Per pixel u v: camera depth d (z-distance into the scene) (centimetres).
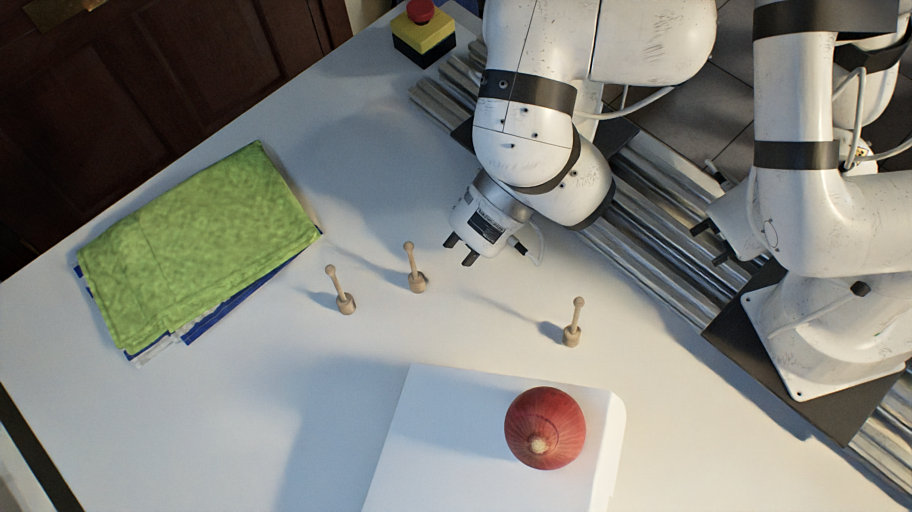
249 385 81.6
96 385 82.6
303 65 185.2
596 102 85.1
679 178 88.7
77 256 89.8
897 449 71.4
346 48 107.0
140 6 141.6
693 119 198.3
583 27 50.1
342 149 97.6
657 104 201.6
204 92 167.6
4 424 124.4
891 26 50.9
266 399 80.7
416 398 71.1
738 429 76.2
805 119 50.9
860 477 73.2
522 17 50.7
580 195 63.7
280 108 101.9
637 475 74.4
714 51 210.2
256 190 91.4
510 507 61.3
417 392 71.5
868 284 60.7
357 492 75.1
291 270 88.7
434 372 71.9
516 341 82.5
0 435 19.8
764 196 55.6
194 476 76.9
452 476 64.9
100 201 166.7
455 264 87.9
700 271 84.3
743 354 76.5
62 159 151.2
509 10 50.9
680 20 49.3
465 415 67.8
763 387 78.3
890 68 62.6
